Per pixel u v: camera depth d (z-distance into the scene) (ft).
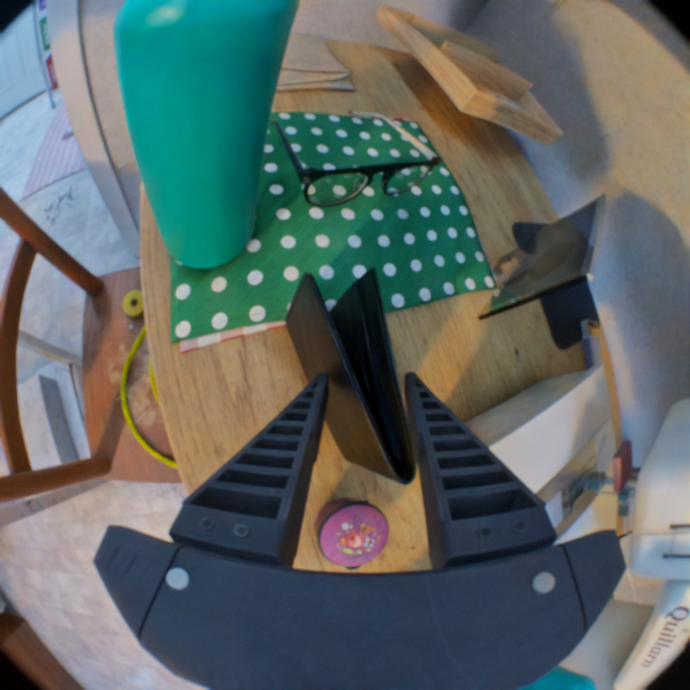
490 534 0.213
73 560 1.863
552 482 0.554
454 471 0.301
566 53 0.742
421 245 0.919
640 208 0.846
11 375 0.705
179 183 0.394
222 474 0.306
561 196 1.276
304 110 0.943
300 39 0.984
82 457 1.933
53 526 1.896
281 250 0.784
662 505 0.234
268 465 0.346
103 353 1.399
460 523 0.233
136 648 1.701
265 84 0.297
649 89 0.437
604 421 0.662
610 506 0.622
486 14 0.979
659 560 0.199
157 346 0.649
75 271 1.165
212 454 0.635
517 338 0.967
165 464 1.387
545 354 1.001
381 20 0.918
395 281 0.857
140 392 1.430
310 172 0.679
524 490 0.255
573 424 0.609
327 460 0.707
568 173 1.173
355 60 1.150
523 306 1.013
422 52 0.825
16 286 0.743
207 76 0.226
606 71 0.604
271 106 0.371
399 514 0.722
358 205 0.888
